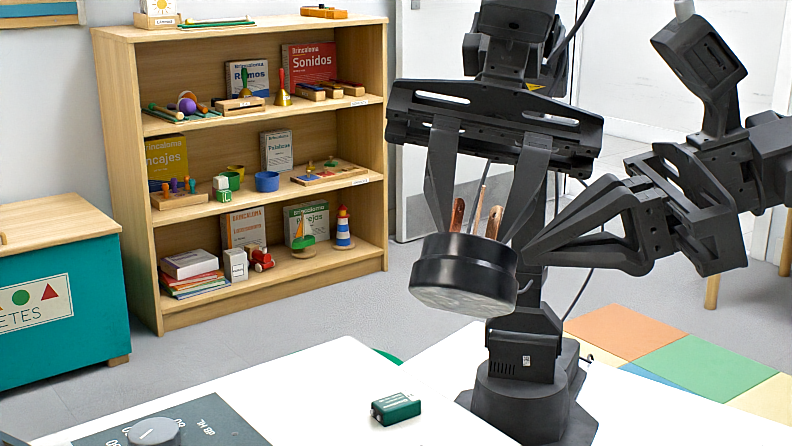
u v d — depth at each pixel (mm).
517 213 540
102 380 2381
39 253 2231
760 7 4321
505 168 3691
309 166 3071
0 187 2537
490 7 525
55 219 2390
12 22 2424
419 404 846
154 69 2707
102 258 2341
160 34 2378
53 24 2493
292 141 3096
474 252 498
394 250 3350
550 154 551
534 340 1108
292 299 2904
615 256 513
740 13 4415
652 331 2657
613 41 5100
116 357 2452
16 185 2564
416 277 507
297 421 840
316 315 2783
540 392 1096
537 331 1094
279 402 874
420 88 589
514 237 1053
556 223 532
